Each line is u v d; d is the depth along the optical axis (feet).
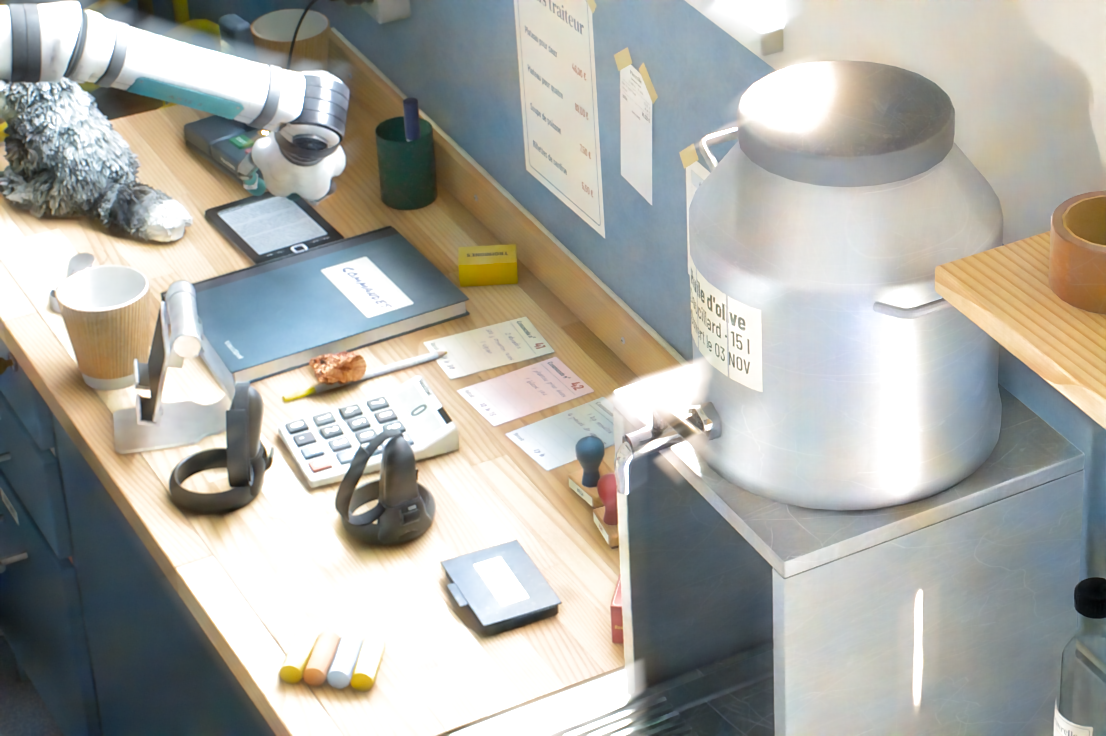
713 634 8.716
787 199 7.415
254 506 10.014
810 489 7.657
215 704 12.342
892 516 7.673
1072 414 8.311
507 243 11.601
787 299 7.399
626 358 10.865
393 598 9.586
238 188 11.983
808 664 7.689
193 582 9.623
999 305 6.771
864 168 7.350
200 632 12.137
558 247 11.245
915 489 7.715
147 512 9.961
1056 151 8.011
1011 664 8.166
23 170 11.713
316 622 9.458
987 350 7.759
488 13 11.288
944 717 8.098
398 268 11.310
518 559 9.705
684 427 7.507
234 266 11.429
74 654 11.839
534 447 10.382
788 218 7.405
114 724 12.084
